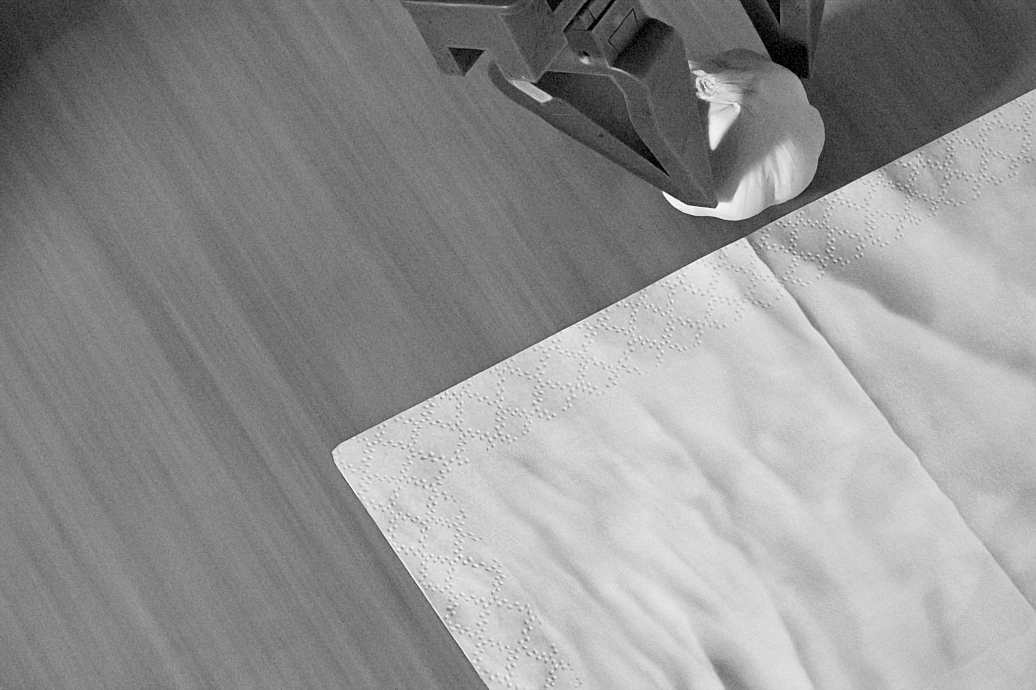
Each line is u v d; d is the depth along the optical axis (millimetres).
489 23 760
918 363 864
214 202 870
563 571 821
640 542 828
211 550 815
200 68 893
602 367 854
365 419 840
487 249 871
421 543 821
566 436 842
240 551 816
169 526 818
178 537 816
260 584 812
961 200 894
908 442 851
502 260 870
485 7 756
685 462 841
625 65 785
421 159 884
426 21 775
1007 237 889
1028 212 894
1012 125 909
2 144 873
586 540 827
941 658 818
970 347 869
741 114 850
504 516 828
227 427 834
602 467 838
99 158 874
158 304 852
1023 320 875
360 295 859
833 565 830
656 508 833
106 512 818
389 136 887
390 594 814
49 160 872
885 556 832
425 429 839
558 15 771
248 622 806
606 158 890
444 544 822
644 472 839
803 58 874
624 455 841
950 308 875
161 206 868
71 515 817
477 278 866
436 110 893
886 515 838
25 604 803
